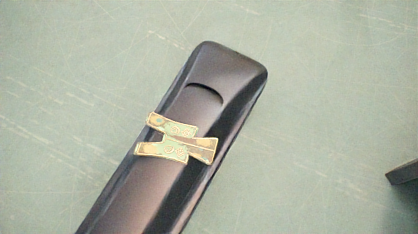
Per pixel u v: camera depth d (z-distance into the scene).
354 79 0.363
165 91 0.359
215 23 0.380
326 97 0.357
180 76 0.358
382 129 0.349
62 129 0.349
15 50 0.371
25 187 0.334
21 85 0.361
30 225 0.325
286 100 0.357
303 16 0.382
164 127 0.327
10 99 0.357
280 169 0.338
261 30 0.377
